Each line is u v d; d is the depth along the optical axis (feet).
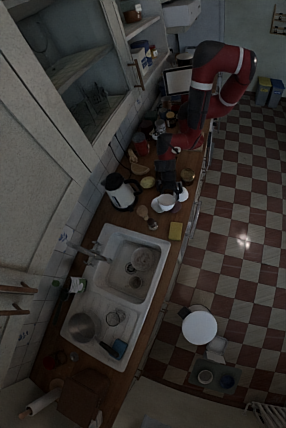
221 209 6.046
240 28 5.646
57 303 2.953
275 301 4.181
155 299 2.651
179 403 2.891
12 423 1.237
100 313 2.731
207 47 1.480
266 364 3.373
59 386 2.108
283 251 4.783
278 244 4.935
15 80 0.797
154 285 2.754
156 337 4.606
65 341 2.567
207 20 4.732
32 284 1.261
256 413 2.348
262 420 2.226
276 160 6.337
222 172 6.722
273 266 4.681
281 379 3.004
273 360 3.365
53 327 2.732
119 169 4.114
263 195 5.844
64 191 1.491
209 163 6.310
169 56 4.693
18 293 1.141
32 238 1.247
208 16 4.579
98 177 3.571
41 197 1.268
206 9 4.365
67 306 2.889
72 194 1.568
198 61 1.636
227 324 4.296
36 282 1.302
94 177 3.445
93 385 1.789
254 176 6.284
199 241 5.735
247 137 7.234
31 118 0.993
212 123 4.394
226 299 4.659
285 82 6.879
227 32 6.071
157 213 3.367
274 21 4.685
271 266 4.701
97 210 3.727
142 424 1.885
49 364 2.080
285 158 6.264
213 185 6.559
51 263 2.743
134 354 2.279
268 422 1.857
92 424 1.528
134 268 3.486
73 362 2.353
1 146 0.876
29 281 1.229
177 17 2.236
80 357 2.384
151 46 2.618
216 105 2.665
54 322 2.649
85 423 1.386
